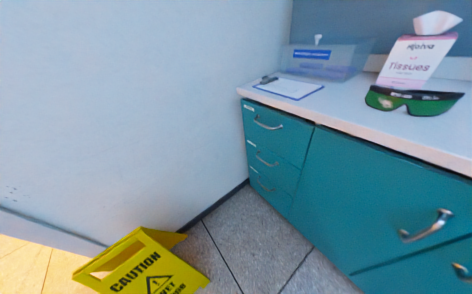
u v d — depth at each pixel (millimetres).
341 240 598
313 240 785
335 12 605
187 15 479
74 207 541
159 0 423
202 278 777
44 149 422
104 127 483
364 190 410
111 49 410
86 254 645
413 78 424
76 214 557
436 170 280
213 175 959
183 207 924
